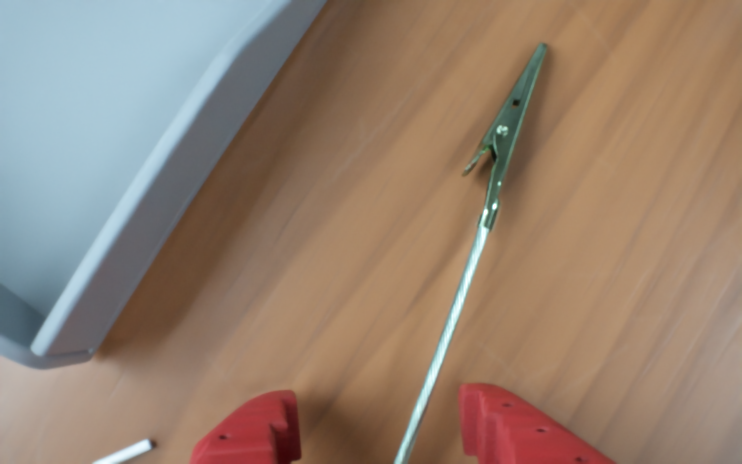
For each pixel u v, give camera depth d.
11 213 0.148
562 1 0.153
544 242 0.149
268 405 0.131
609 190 0.150
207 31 0.149
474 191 0.151
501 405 0.126
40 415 0.150
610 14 0.153
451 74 0.153
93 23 0.150
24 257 0.147
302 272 0.151
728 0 0.152
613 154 0.150
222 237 0.152
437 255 0.150
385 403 0.148
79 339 0.135
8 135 0.149
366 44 0.154
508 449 0.113
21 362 0.123
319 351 0.149
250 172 0.153
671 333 0.147
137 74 0.149
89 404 0.150
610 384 0.147
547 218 0.150
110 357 0.151
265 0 0.149
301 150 0.153
